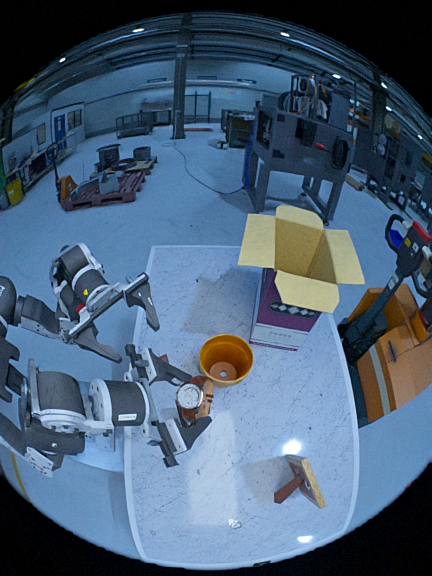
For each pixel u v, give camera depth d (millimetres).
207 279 944
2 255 2266
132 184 3047
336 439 520
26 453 165
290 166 2118
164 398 629
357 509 543
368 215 3309
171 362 709
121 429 810
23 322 401
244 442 545
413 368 739
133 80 6114
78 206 2926
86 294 325
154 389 646
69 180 2889
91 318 326
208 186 3262
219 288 916
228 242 2401
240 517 358
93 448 716
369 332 1102
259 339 733
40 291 1872
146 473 458
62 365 1422
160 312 832
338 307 1901
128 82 6146
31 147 3761
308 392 645
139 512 347
